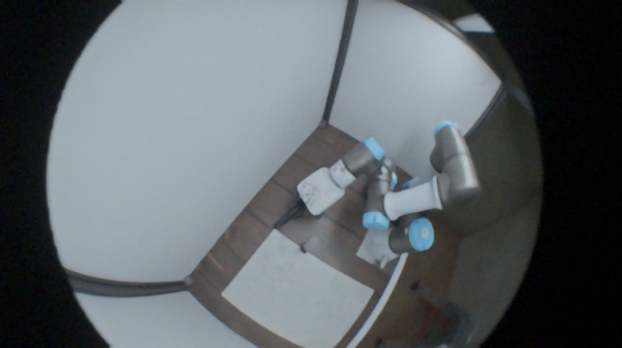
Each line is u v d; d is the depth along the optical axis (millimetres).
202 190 297
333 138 712
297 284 423
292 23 205
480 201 750
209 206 347
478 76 147
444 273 985
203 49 130
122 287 114
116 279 111
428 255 1112
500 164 426
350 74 495
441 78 272
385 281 424
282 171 611
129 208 142
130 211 145
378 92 483
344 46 392
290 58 283
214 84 186
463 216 1011
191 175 248
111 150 89
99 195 83
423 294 773
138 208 159
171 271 295
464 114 281
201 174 272
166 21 59
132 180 136
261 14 147
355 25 320
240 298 384
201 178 277
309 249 404
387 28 267
